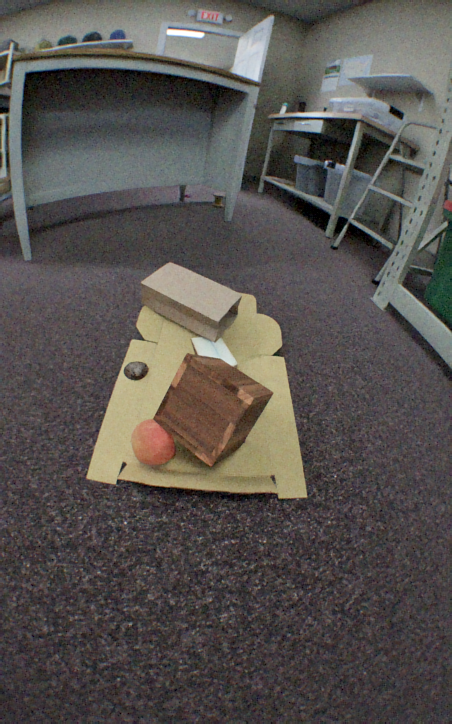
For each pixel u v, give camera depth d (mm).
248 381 479
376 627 259
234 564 354
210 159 1481
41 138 824
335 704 141
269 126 2797
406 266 945
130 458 463
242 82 989
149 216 1519
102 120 961
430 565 341
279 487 467
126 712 112
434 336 836
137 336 715
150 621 259
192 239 1295
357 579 337
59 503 368
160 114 1124
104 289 859
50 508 356
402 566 349
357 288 1195
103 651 198
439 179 684
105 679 157
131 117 1043
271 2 1336
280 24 1698
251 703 158
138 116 1061
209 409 408
